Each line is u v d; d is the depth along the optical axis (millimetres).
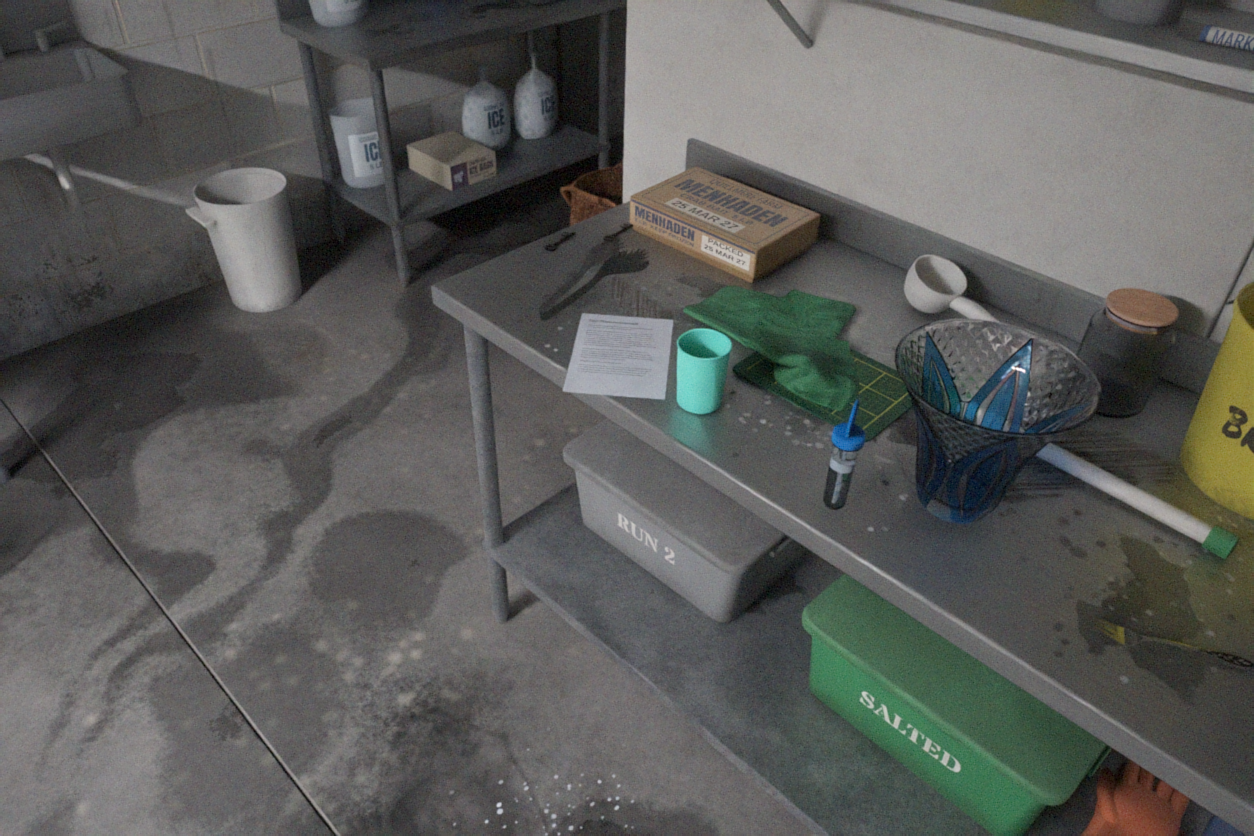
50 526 2333
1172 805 1483
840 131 1644
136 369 2855
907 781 1557
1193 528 1127
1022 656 1002
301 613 2135
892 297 1577
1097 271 1426
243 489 2451
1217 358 1179
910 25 1470
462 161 3256
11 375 2819
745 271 1594
